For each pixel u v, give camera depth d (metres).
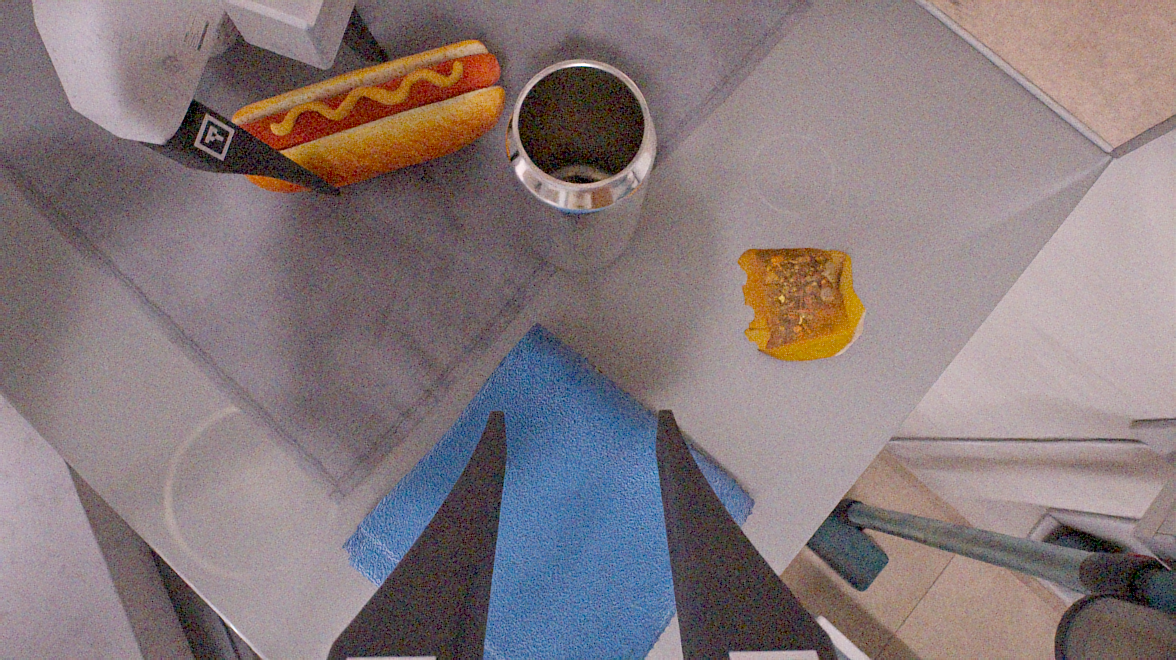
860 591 1.201
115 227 0.388
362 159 0.362
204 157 0.283
